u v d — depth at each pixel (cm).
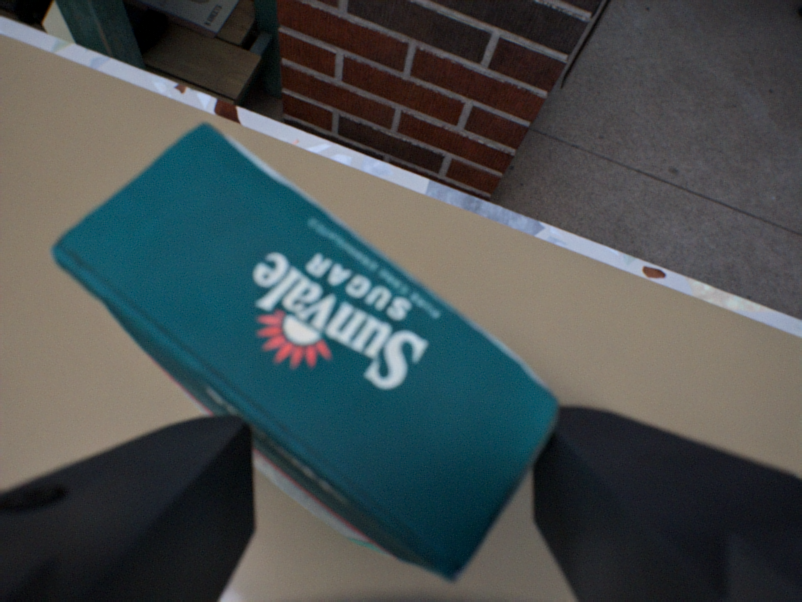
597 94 142.7
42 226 28.3
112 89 31.7
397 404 10.0
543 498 11.5
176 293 10.1
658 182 135.6
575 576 9.6
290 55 94.4
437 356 10.4
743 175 140.4
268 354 9.9
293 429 9.6
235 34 107.3
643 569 6.9
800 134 148.4
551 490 10.9
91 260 10.1
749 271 130.3
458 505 9.6
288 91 102.9
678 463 8.8
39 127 30.2
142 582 6.8
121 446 10.2
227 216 10.7
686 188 136.2
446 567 9.2
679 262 128.3
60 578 5.9
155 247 10.3
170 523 7.6
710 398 30.5
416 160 107.4
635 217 130.9
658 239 129.7
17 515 7.5
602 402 29.4
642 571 7.0
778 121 148.9
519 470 10.0
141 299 9.9
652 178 135.8
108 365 26.4
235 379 9.7
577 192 131.0
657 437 10.1
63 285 27.4
